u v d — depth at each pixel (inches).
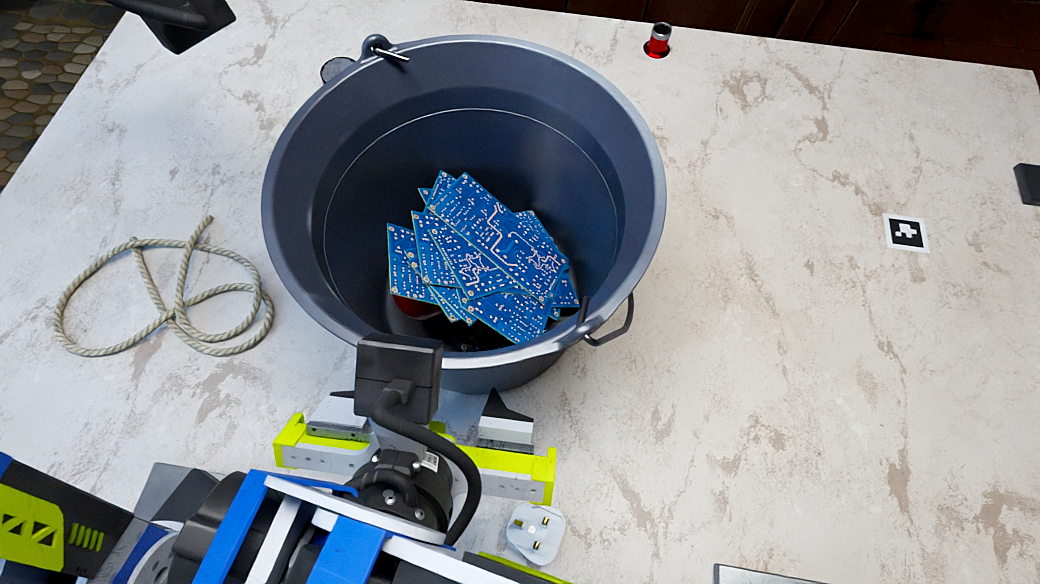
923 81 30.56
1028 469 21.66
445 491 12.53
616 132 18.23
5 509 9.70
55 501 10.77
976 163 28.14
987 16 74.40
